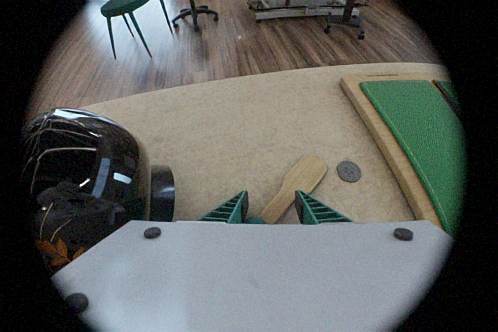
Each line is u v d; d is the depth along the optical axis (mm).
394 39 1796
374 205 173
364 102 225
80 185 83
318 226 71
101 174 92
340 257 52
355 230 66
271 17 1966
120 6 1375
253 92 263
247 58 1626
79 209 82
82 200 83
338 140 214
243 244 62
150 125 240
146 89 1480
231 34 1886
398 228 60
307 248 58
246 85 271
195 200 185
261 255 56
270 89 264
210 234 69
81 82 1636
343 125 225
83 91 1552
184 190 191
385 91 229
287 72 283
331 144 211
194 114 246
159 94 272
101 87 1554
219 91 267
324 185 186
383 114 208
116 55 1842
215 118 240
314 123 228
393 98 222
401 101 219
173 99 264
